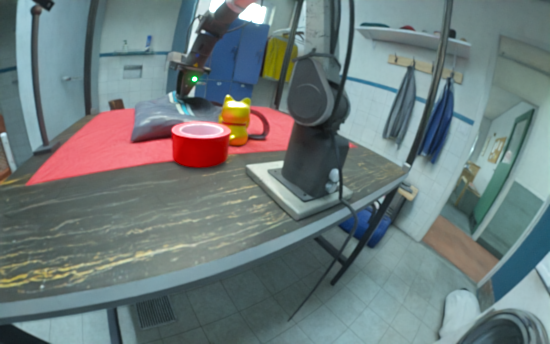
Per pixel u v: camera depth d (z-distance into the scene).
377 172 0.470
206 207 0.213
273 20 2.071
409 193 1.229
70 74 0.604
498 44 0.469
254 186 0.279
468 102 0.855
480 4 0.430
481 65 0.661
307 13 0.184
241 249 0.171
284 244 0.213
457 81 0.873
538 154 0.701
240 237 0.185
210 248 0.162
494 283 0.618
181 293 0.695
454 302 0.639
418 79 1.169
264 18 1.989
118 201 0.171
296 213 0.223
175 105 0.417
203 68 0.418
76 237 0.104
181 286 0.155
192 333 0.537
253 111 0.465
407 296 0.852
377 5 1.182
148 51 1.364
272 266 0.997
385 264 1.116
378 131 1.632
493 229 1.278
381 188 0.380
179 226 0.174
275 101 1.121
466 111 0.889
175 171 0.265
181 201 0.209
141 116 0.322
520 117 1.028
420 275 1.017
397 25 1.125
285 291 0.859
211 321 0.619
